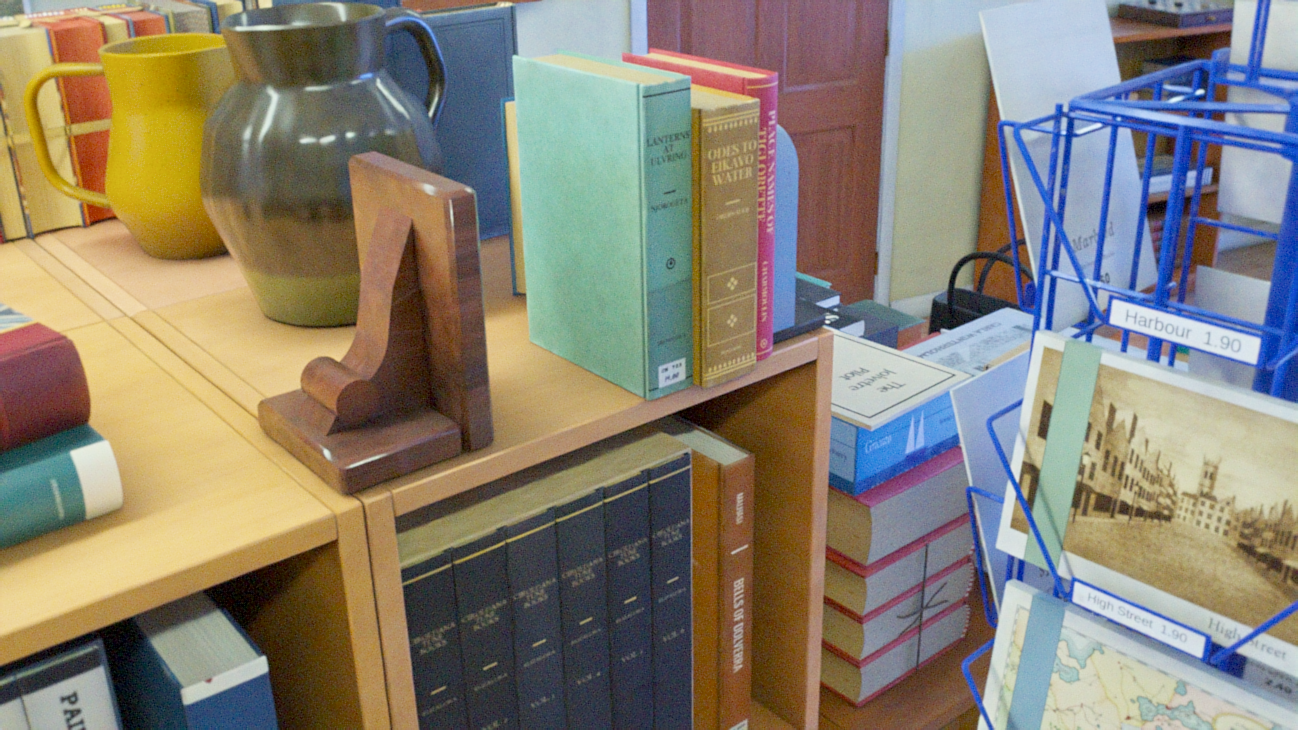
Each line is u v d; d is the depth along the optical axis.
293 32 0.820
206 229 1.028
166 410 0.783
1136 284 0.783
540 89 0.780
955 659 1.104
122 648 0.751
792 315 0.862
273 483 0.695
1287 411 0.604
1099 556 0.687
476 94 1.030
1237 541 0.631
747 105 0.745
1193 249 5.147
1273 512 0.616
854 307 2.721
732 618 0.939
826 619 1.056
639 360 0.776
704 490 0.908
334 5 0.912
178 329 0.906
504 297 0.950
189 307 0.945
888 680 1.069
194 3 1.158
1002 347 1.272
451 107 1.019
